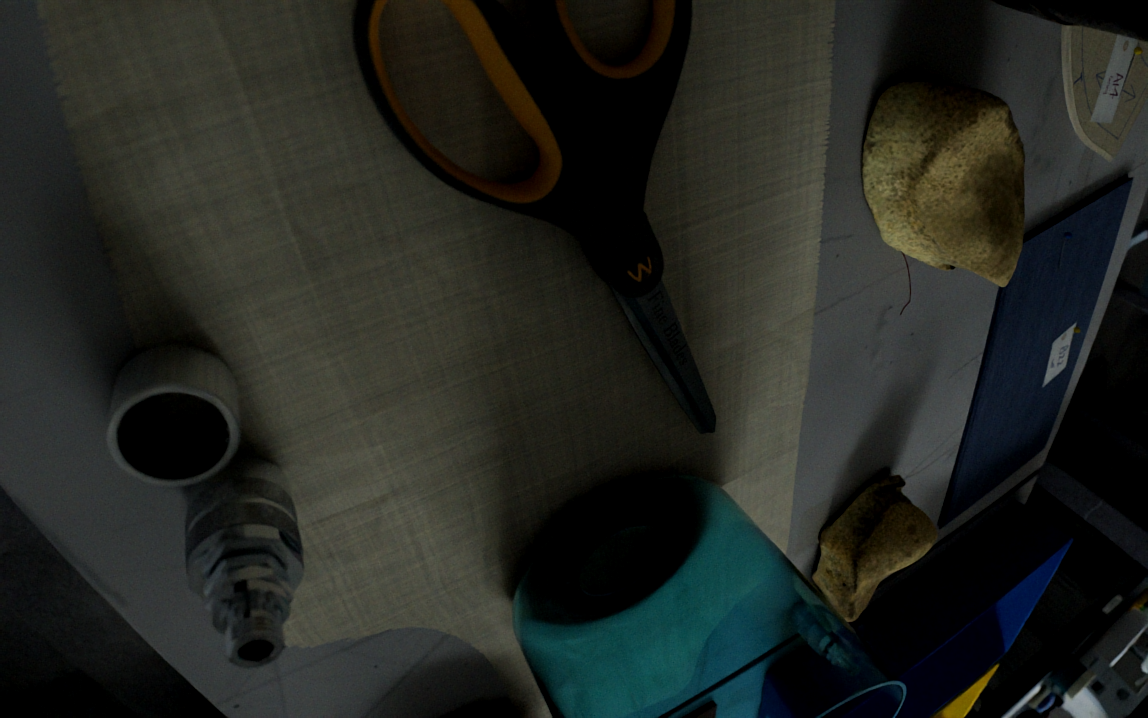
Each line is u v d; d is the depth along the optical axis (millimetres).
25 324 142
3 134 121
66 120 127
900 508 366
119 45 124
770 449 315
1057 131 303
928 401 373
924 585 509
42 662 994
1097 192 355
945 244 250
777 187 232
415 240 180
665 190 211
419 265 184
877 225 264
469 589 265
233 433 161
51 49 118
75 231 138
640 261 200
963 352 365
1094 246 377
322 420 194
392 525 228
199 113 139
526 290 205
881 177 246
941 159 225
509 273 199
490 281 198
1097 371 2581
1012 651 2248
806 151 230
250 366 175
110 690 1094
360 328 185
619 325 230
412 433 212
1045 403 464
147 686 1131
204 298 160
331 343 183
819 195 244
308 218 163
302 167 156
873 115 234
